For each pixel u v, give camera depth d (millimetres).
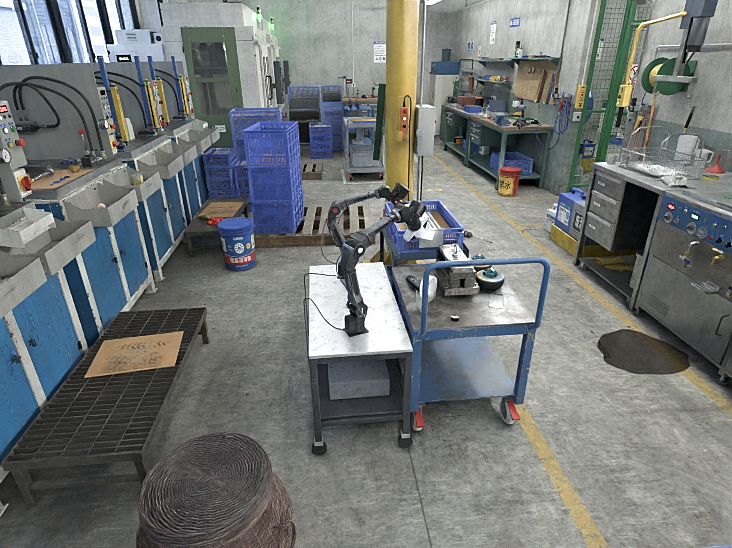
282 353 2895
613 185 3485
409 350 1945
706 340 2651
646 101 4316
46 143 3134
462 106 8187
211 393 2556
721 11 3471
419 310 2136
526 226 4992
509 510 1881
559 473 2045
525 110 6875
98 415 2054
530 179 6821
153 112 3974
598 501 1915
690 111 3808
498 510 1882
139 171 3485
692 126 3795
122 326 2742
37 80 2969
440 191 6314
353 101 9966
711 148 3523
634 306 3307
